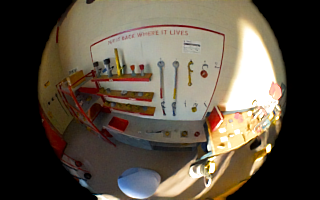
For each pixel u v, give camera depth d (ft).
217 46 2.027
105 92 3.412
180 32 2.035
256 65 1.809
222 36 1.774
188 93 3.190
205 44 2.098
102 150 3.894
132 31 2.128
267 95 2.271
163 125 3.949
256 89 2.446
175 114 3.840
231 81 2.652
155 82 3.107
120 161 3.553
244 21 0.990
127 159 3.833
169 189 1.955
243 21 1.022
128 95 3.186
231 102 3.234
